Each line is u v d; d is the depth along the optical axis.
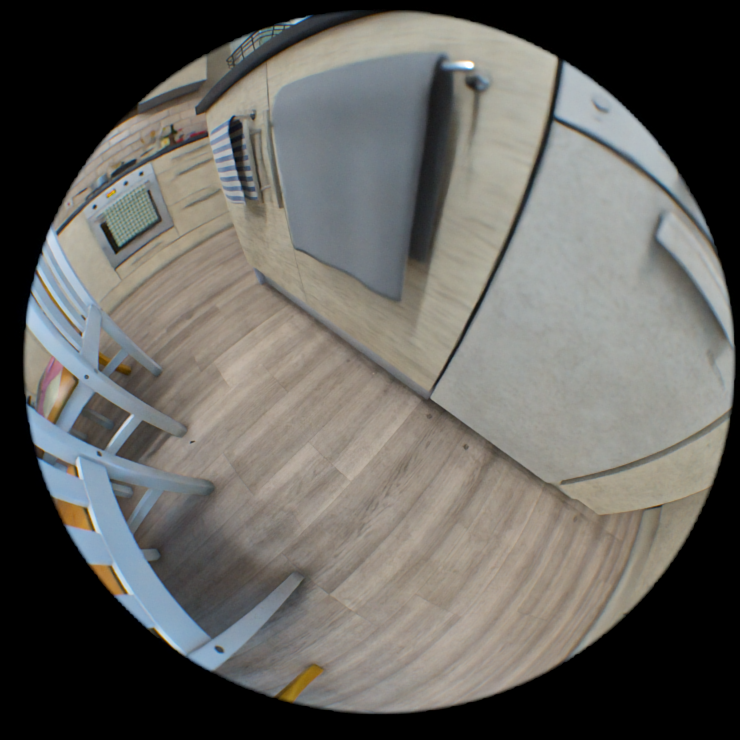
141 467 0.269
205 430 0.600
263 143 0.300
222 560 0.382
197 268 1.131
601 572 0.303
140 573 0.084
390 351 0.556
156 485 0.298
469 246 0.246
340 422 0.656
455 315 0.341
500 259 0.255
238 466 0.553
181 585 0.282
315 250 0.353
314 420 0.655
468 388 0.453
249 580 0.365
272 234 0.549
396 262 0.262
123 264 0.857
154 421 0.451
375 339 0.566
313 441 0.619
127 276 0.938
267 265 0.728
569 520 0.463
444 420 0.672
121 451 0.482
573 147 0.090
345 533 0.481
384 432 0.646
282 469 0.565
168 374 0.700
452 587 0.391
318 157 0.204
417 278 0.342
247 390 0.694
